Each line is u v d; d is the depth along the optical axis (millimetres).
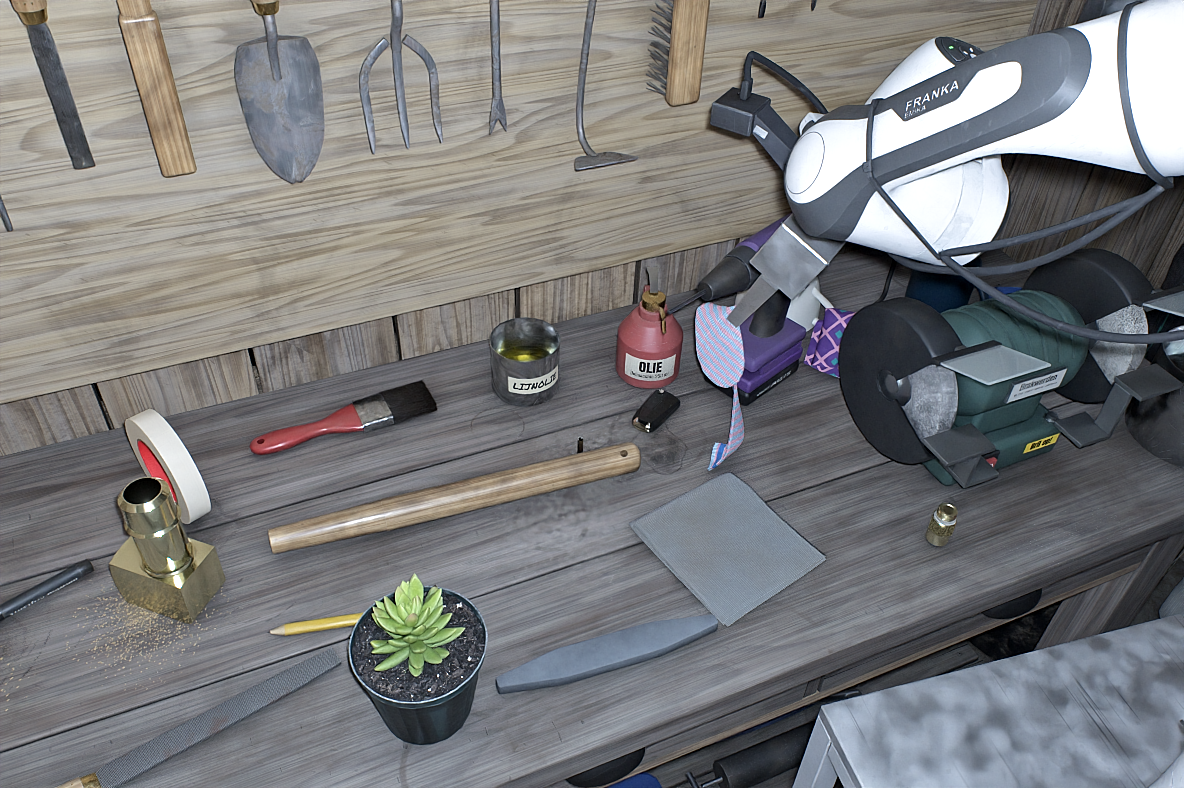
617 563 1059
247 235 1087
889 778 876
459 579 1036
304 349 1289
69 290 1044
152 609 989
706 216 1345
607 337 1349
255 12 946
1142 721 927
